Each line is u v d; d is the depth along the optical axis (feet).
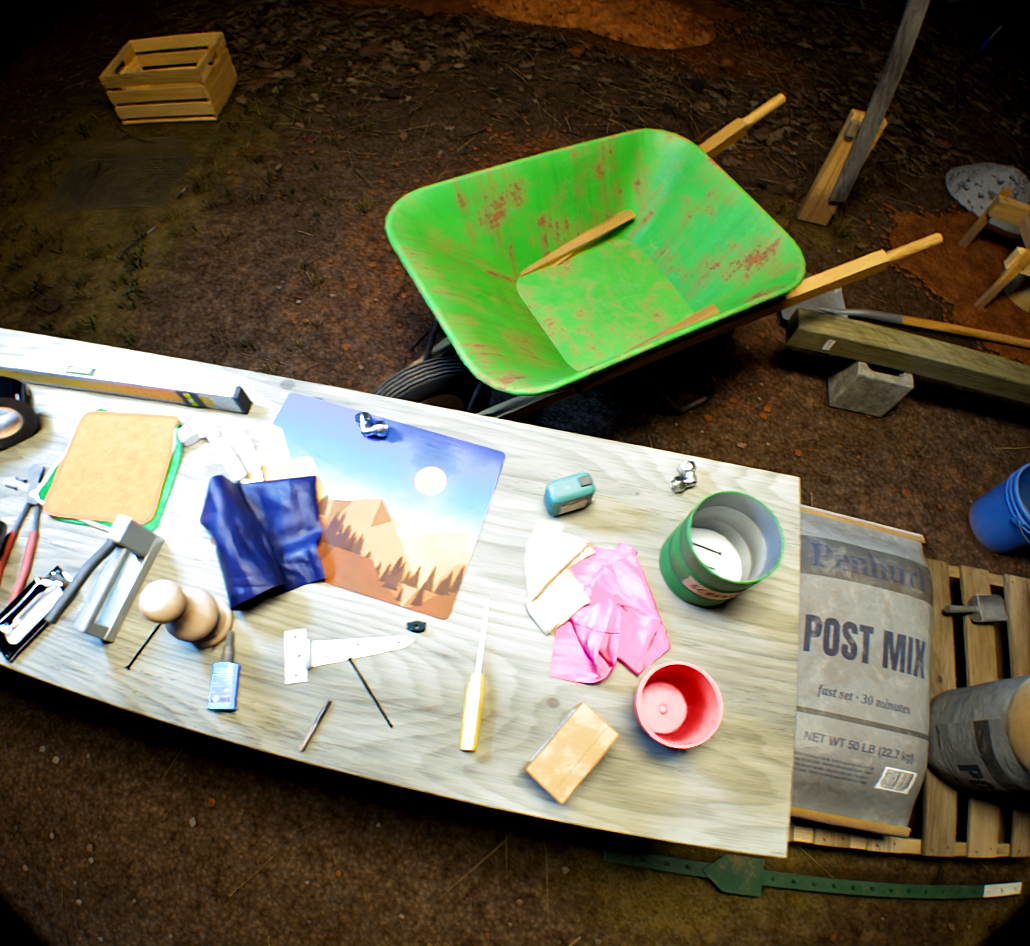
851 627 3.973
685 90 8.760
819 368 6.529
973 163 8.502
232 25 9.308
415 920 4.208
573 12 9.409
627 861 4.337
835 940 4.173
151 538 2.729
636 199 5.404
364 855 4.382
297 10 9.483
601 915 4.260
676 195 5.219
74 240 7.020
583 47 9.148
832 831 4.195
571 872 4.389
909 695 3.807
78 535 2.831
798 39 9.715
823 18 10.244
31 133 8.076
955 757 3.999
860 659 3.876
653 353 4.954
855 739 3.665
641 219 5.475
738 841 2.375
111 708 4.735
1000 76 10.152
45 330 6.395
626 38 9.301
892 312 6.965
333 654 2.645
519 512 2.978
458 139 7.980
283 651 2.647
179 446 3.013
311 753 2.469
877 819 3.807
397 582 2.796
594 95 8.573
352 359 6.334
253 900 4.207
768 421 6.203
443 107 8.296
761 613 2.803
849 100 8.988
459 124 8.130
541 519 2.919
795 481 3.112
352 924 4.177
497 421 3.199
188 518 2.897
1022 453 6.181
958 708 4.070
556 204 5.122
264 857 4.334
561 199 5.115
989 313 7.051
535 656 2.683
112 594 2.645
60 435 3.066
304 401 3.199
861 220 7.668
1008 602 5.013
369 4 9.641
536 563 2.813
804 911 4.279
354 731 2.517
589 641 2.623
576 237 5.410
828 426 6.203
